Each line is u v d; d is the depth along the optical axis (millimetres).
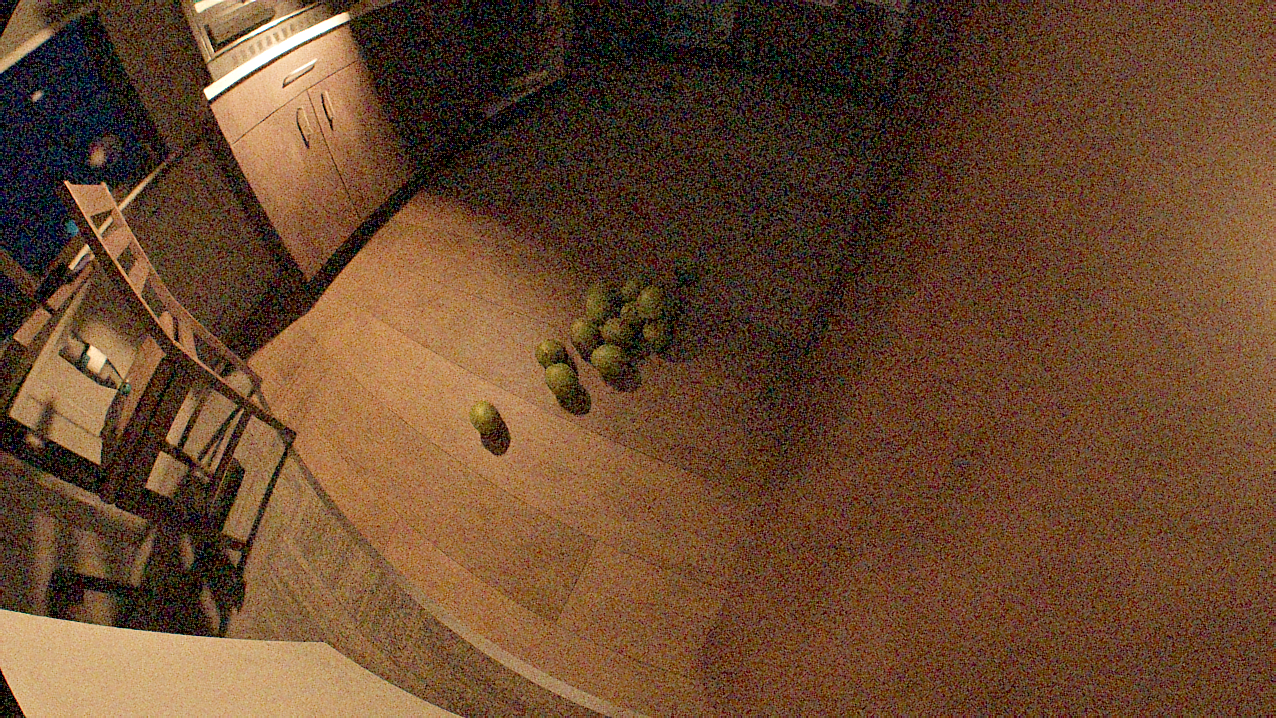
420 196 1202
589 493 649
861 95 1925
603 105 1552
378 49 646
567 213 1077
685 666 474
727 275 940
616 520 624
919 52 239
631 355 809
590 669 464
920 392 175
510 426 713
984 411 107
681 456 692
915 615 91
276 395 701
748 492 654
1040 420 70
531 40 1492
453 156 1350
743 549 596
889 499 165
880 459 199
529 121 1537
